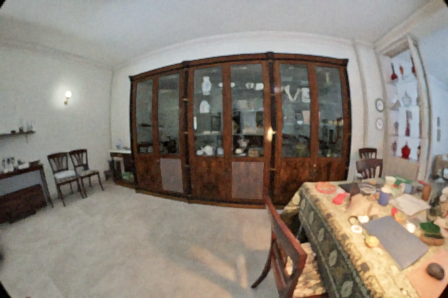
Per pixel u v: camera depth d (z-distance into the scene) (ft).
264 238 4.509
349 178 6.888
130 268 2.763
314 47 6.479
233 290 2.493
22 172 2.529
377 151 5.922
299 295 1.261
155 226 5.086
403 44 2.742
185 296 2.242
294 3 4.140
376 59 5.131
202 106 7.051
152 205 6.793
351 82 6.229
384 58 4.642
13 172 1.955
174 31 6.579
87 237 3.372
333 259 1.335
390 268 0.502
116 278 2.239
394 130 5.124
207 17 5.656
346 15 3.724
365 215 1.505
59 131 5.672
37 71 3.232
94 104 8.413
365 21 3.448
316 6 3.927
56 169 5.389
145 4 3.978
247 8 4.963
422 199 1.083
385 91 5.129
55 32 2.734
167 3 4.264
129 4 3.651
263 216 5.963
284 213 3.681
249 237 4.640
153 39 6.997
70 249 2.427
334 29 5.144
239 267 3.284
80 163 7.093
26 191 2.704
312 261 1.722
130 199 7.143
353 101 6.361
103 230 4.087
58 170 5.319
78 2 2.088
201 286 2.606
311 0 3.653
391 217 1.174
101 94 8.942
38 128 4.081
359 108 6.307
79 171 6.678
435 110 3.673
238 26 6.484
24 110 2.931
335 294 0.908
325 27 5.245
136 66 9.056
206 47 7.836
